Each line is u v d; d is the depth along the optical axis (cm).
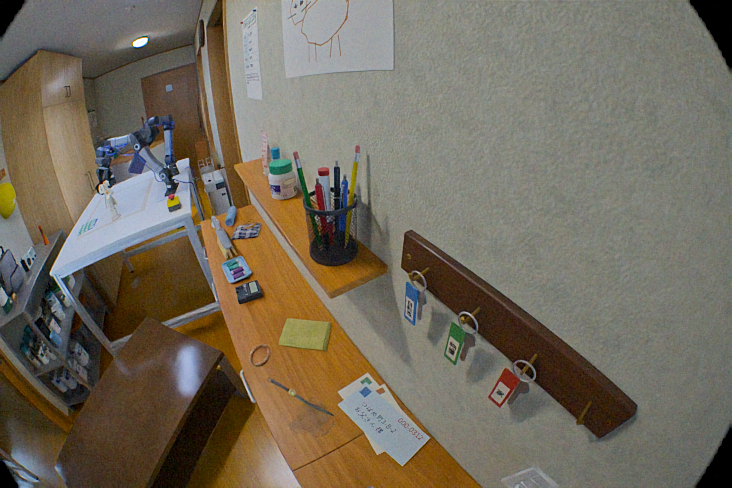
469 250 27.6
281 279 91.2
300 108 50.7
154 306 184.4
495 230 23.9
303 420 53.1
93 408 70.5
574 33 10.3
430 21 19.9
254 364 64.0
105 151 115.6
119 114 307.9
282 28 45.0
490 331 26.4
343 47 32.0
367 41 27.8
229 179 222.0
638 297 12.6
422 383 46.1
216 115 187.2
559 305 19.7
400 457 45.7
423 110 25.9
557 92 14.0
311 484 41.0
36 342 75.9
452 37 19.1
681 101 5.4
